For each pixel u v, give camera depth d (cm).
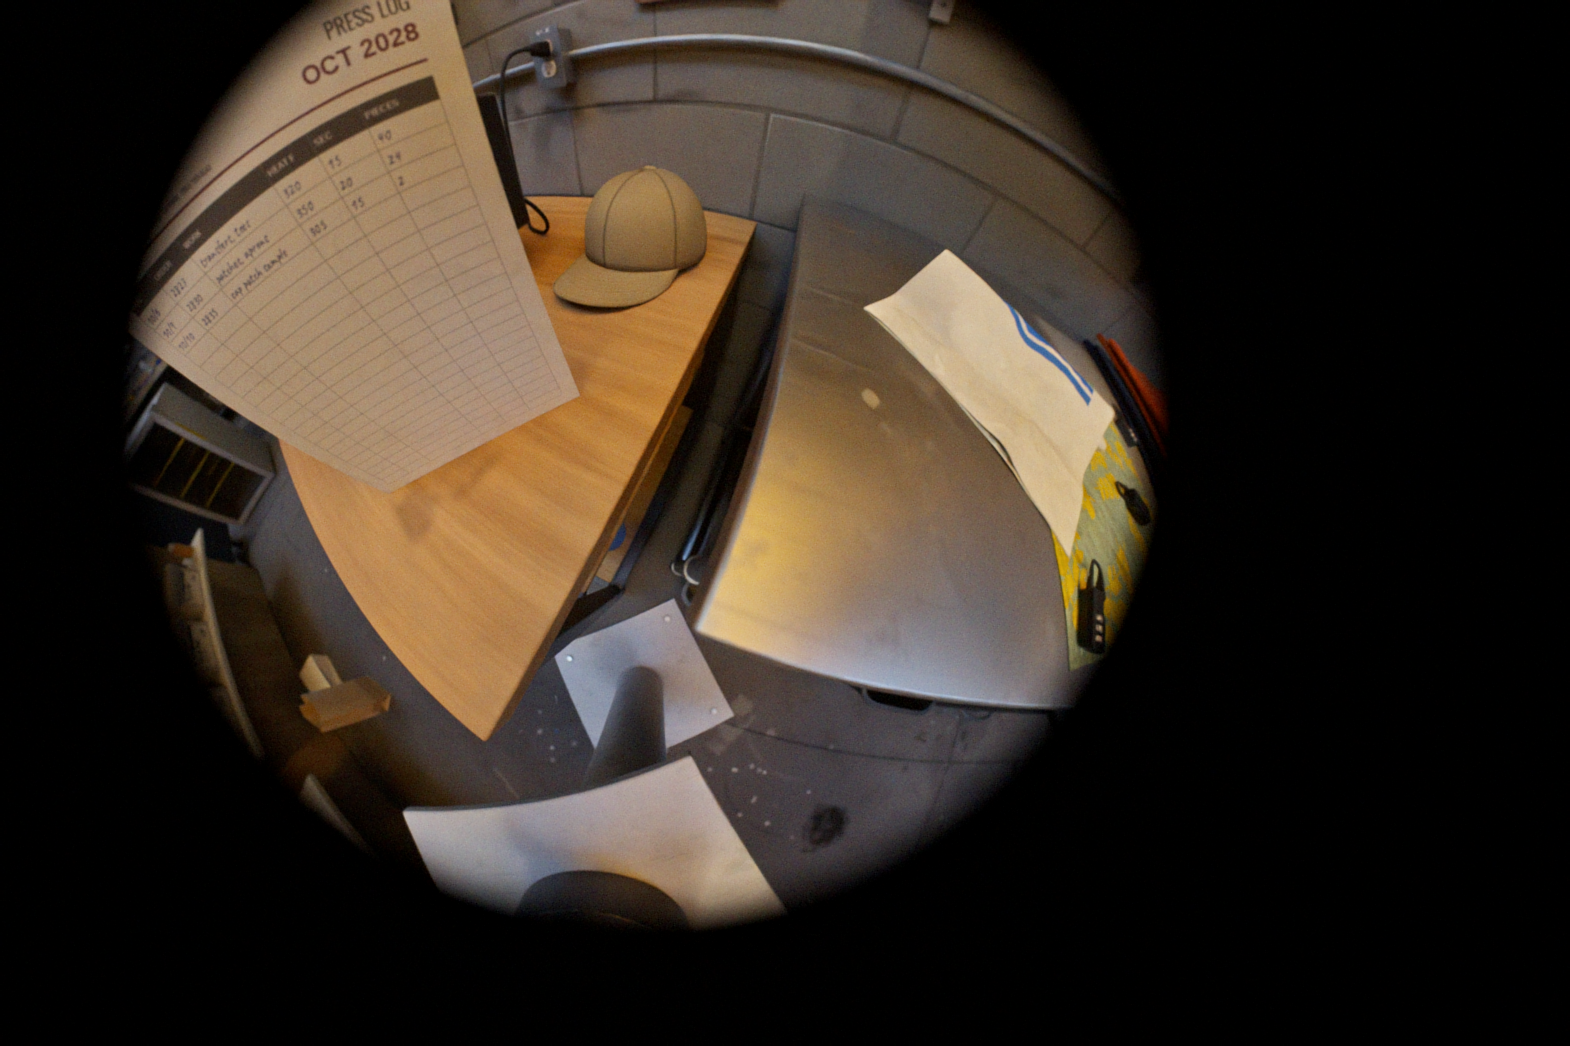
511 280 14.3
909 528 10.4
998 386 14.4
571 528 19.1
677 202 28.2
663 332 29.2
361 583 15.7
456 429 20.0
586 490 20.6
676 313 30.8
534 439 23.0
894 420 13.7
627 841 9.8
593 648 71.6
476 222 11.0
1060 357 12.0
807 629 8.8
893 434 13.3
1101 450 8.8
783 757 48.2
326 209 6.5
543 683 65.5
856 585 9.5
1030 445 11.0
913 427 13.4
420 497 20.2
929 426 13.3
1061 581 6.3
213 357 5.7
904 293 19.8
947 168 22.6
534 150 50.9
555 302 33.1
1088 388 9.9
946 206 26.5
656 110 36.7
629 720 38.2
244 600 50.6
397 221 8.8
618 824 10.9
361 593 15.3
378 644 65.6
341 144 5.3
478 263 12.6
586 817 11.3
